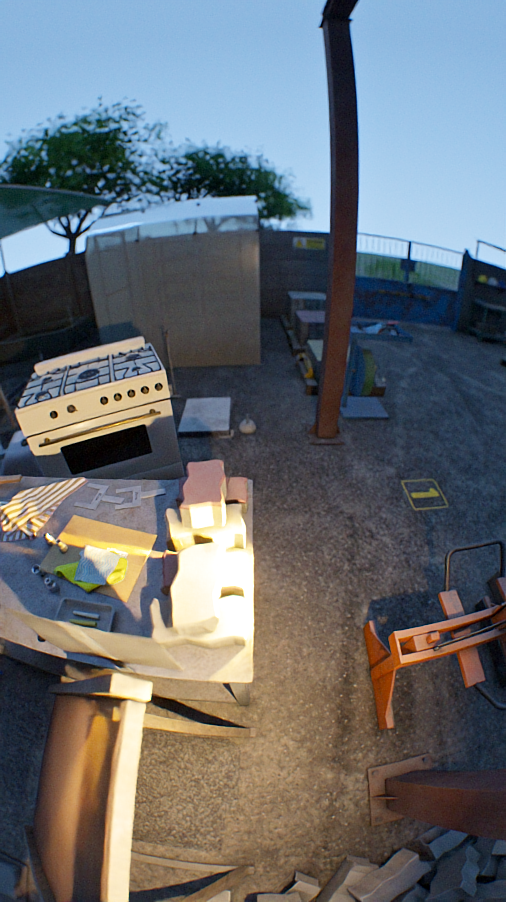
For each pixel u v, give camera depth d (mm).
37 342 5003
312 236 4947
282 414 2972
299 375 3687
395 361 4111
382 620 1352
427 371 3857
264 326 5477
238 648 636
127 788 275
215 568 695
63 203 3259
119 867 133
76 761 421
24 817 420
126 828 208
